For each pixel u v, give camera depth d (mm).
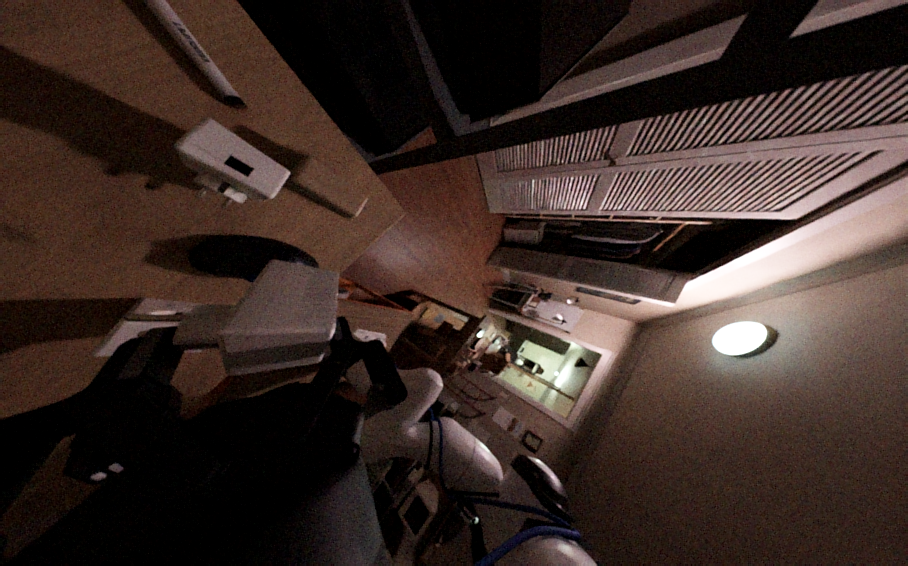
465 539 2154
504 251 2553
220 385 450
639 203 1238
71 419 62
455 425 407
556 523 235
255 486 63
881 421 678
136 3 150
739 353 1252
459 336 1215
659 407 1643
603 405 2356
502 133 278
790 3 123
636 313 2470
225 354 94
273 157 241
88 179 168
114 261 196
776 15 128
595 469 1919
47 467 228
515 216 2230
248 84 203
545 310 3293
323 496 56
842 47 127
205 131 153
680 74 164
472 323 1234
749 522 814
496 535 278
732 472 960
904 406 656
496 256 2575
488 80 268
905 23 113
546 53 230
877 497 608
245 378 423
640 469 1450
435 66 258
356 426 88
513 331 6224
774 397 985
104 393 66
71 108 151
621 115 204
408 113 466
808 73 139
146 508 53
